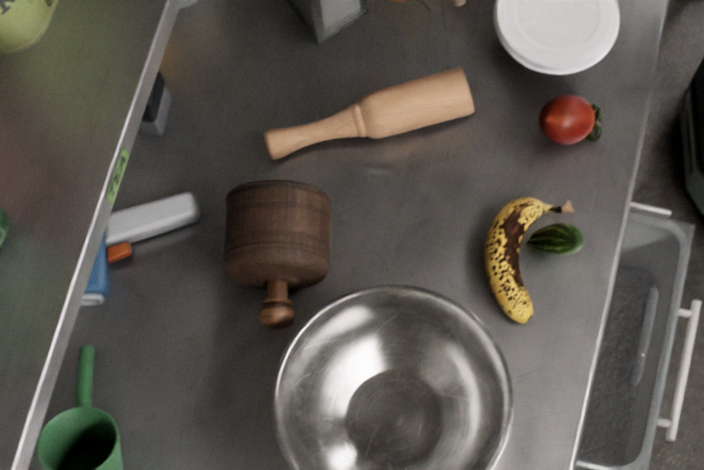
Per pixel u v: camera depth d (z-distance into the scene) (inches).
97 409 56.10
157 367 58.79
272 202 56.19
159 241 60.70
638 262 73.80
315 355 56.84
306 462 55.00
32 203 40.32
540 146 61.23
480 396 56.45
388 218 60.48
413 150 61.49
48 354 38.76
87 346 58.56
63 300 39.27
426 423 57.33
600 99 61.84
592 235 59.72
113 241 59.55
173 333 59.26
